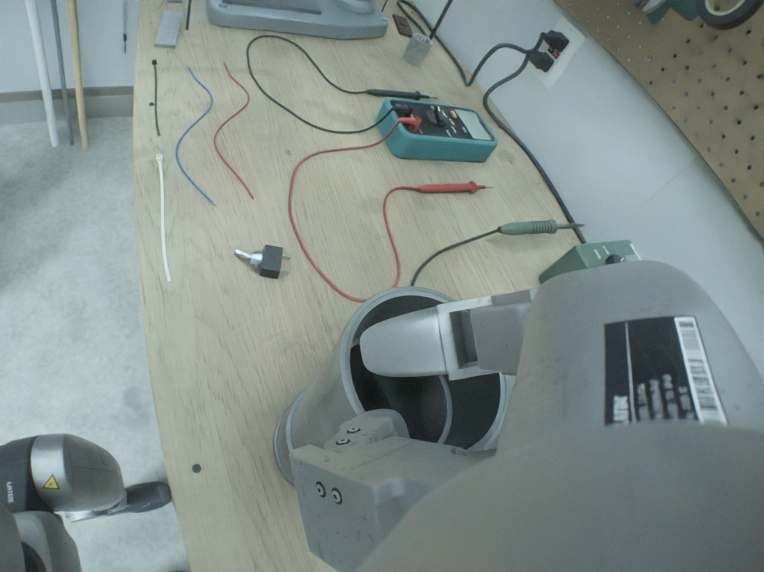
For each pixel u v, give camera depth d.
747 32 0.376
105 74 1.373
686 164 0.479
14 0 1.006
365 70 0.648
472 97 0.733
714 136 0.420
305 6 0.633
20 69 1.191
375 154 0.538
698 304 0.050
